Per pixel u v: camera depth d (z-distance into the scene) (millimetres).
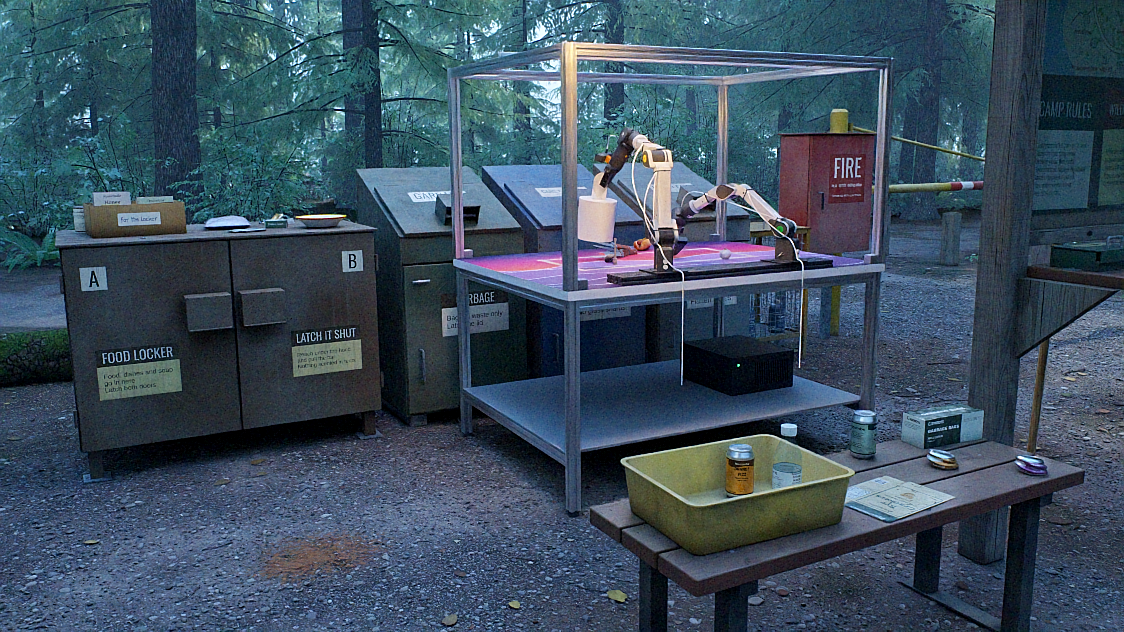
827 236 5655
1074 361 5486
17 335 5176
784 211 5750
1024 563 2355
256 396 3852
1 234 10573
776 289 3518
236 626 2521
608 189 4943
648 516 2032
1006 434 2790
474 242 4287
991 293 2723
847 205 5696
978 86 15710
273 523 3218
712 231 4935
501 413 3736
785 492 1933
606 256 3841
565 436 3227
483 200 4538
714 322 4743
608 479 3620
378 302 4492
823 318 6141
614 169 3569
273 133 14201
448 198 4263
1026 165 2646
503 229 4329
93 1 17103
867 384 3825
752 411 3714
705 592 1794
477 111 15069
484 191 4630
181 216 3831
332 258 3918
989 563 2850
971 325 6590
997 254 2694
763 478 2278
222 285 3721
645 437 3397
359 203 4627
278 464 3822
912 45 16576
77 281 3468
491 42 21412
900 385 4972
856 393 4821
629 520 2065
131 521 3251
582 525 3175
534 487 3534
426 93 30506
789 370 4066
